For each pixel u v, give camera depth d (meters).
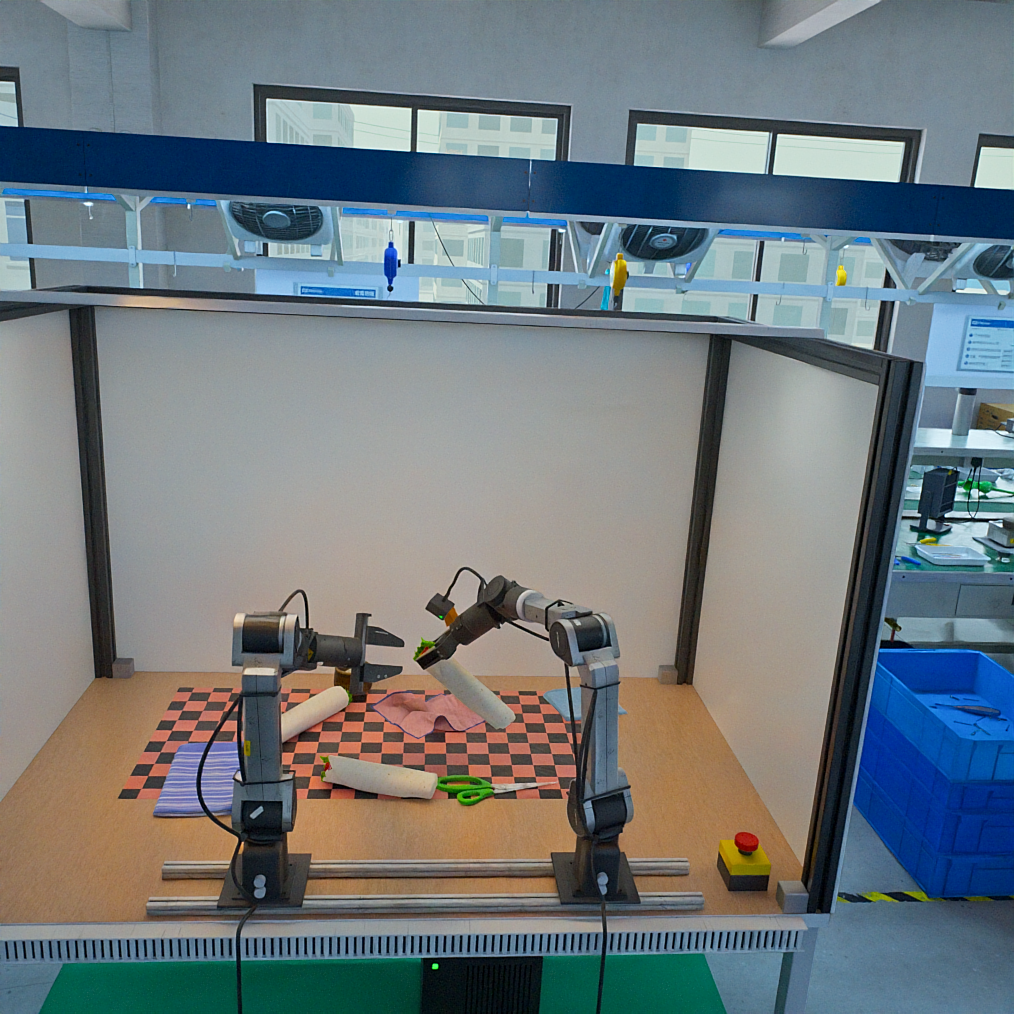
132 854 1.593
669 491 2.236
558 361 2.132
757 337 1.862
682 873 1.614
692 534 2.235
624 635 2.328
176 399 2.086
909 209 3.024
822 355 1.557
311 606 2.242
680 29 6.513
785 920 1.522
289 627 1.416
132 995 1.950
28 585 1.813
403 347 2.095
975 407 7.451
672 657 2.355
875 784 3.046
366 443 2.147
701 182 2.945
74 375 2.016
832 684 1.465
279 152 2.815
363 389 2.113
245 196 2.840
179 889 1.514
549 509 2.225
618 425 2.183
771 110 6.710
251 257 3.465
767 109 6.706
